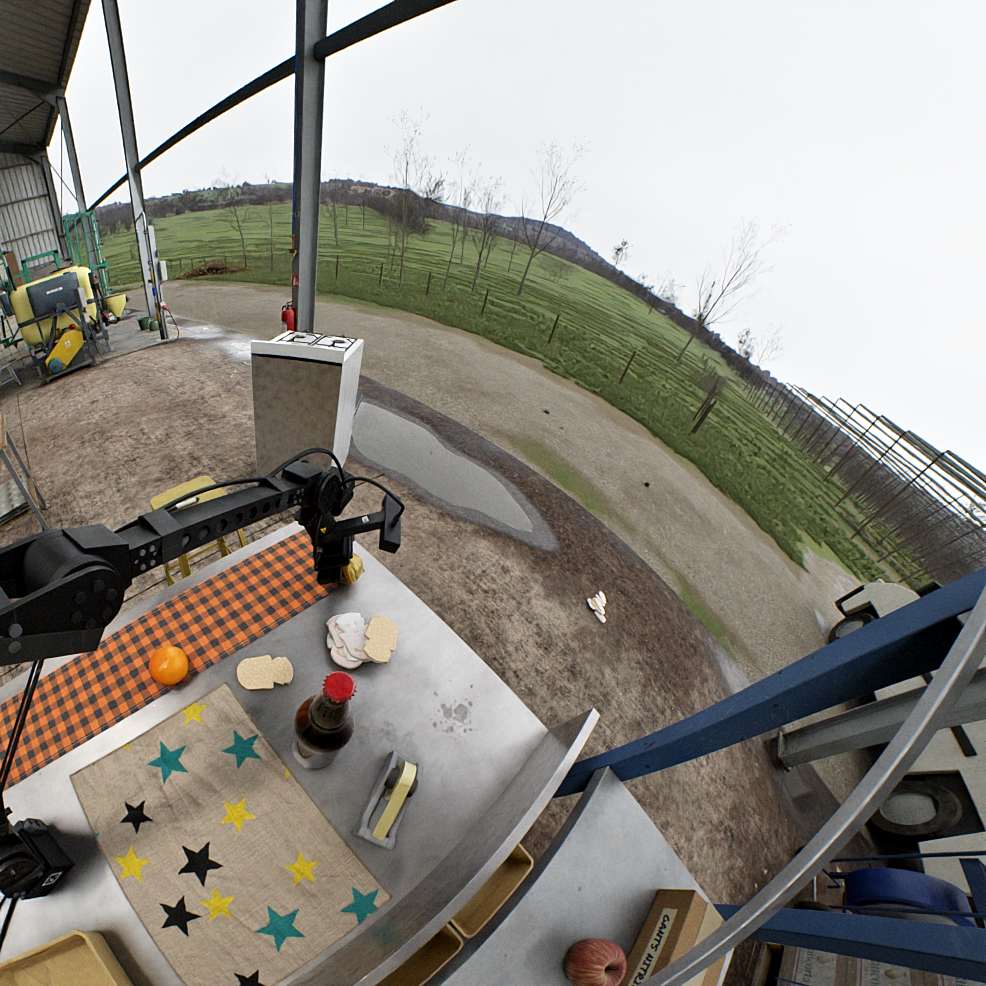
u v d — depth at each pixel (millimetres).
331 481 505
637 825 309
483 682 613
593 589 1907
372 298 8097
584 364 6787
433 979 258
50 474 2549
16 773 499
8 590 245
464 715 579
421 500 2303
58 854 416
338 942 384
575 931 249
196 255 27368
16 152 4726
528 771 481
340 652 625
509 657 1635
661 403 6424
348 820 488
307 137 1613
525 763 523
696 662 1570
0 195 5749
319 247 30202
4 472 2651
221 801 502
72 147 4074
